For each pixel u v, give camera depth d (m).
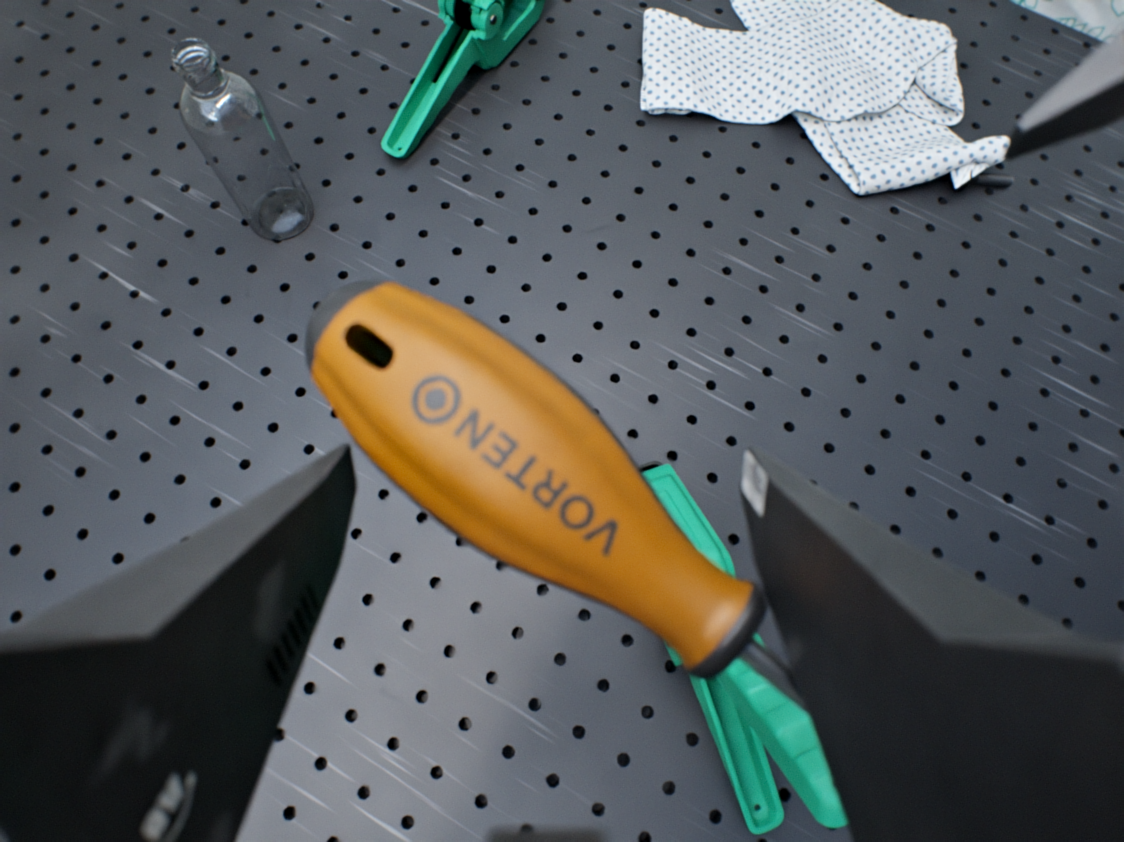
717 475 0.375
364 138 0.445
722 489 0.373
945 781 0.073
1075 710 0.056
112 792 0.068
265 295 0.405
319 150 0.441
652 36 0.464
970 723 0.069
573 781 0.323
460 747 0.326
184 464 0.369
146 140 0.441
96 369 0.386
